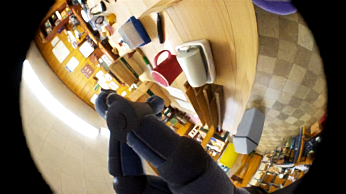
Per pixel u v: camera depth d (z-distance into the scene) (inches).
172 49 10.37
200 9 4.31
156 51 12.66
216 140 72.16
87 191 9.36
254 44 3.98
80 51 52.99
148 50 13.64
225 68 7.85
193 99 14.75
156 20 6.87
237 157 117.85
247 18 2.83
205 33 6.09
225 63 7.38
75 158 18.65
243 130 45.29
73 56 48.92
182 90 18.79
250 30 3.40
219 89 9.86
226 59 6.95
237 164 96.15
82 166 18.85
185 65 7.41
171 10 5.51
